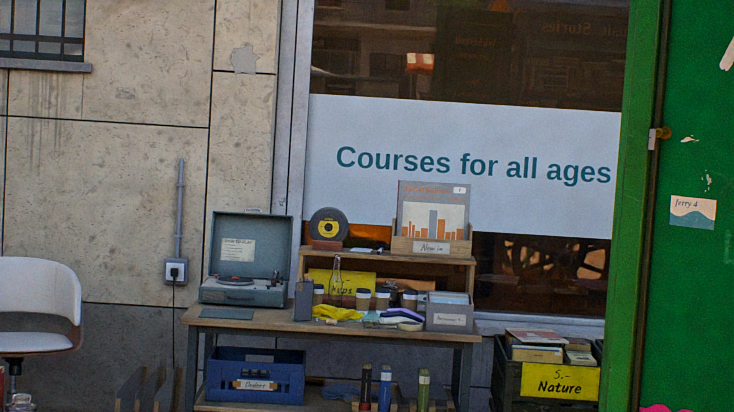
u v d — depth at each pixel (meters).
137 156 6.124
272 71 6.085
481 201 6.380
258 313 5.377
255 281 5.715
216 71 6.254
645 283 2.296
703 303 2.238
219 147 6.118
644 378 2.316
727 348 2.212
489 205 6.381
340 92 9.975
